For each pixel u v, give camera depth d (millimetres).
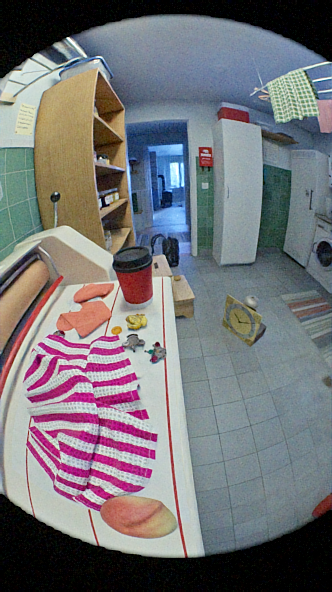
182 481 113
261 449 603
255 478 429
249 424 772
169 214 5536
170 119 1562
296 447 525
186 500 83
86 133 461
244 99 1150
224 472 520
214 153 1819
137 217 3744
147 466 130
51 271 473
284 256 2657
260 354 1211
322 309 1516
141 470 121
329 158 1200
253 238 2132
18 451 79
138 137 2985
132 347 297
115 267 345
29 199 529
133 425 170
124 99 1189
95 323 345
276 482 344
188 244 3130
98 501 52
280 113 485
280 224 2489
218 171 1839
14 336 303
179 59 424
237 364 1167
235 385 1027
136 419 180
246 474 474
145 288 376
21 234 516
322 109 312
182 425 191
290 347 1214
